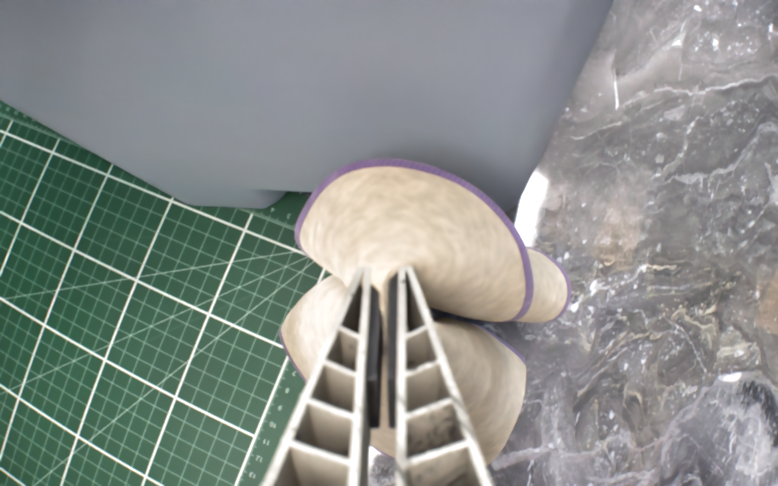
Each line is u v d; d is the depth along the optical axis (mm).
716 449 307
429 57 165
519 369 312
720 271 328
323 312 224
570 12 138
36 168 385
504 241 188
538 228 345
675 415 314
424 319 130
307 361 307
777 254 326
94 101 207
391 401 124
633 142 350
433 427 114
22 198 382
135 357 350
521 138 221
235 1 141
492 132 214
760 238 329
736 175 339
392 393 123
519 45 153
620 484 309
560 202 346
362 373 119
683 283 329
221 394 340
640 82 357
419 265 151
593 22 149
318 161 263
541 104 193
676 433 312
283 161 267
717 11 363
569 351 328
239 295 351
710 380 316
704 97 351
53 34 157
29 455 343
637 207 341
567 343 329
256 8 144
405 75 177
